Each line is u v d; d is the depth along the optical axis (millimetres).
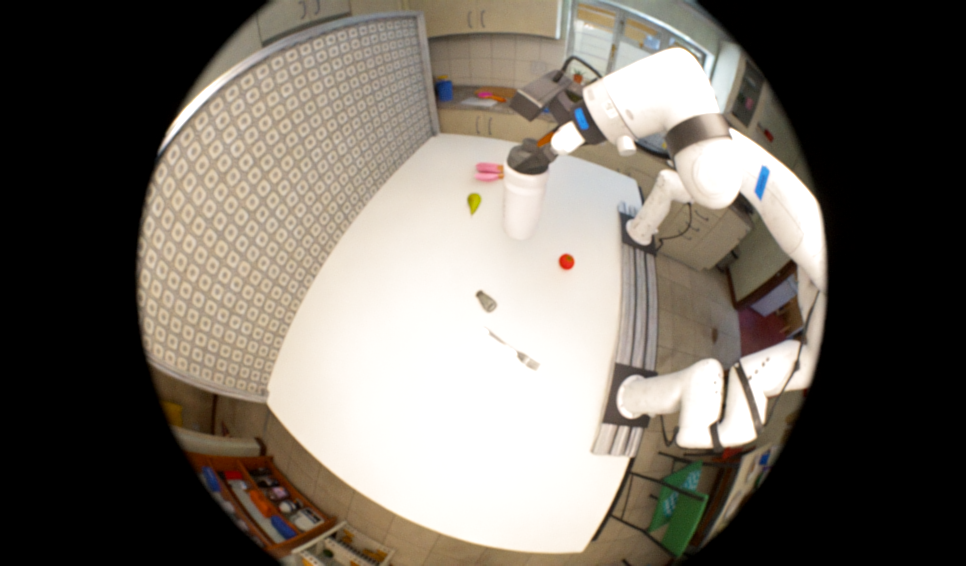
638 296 616
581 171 995
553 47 965
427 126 1109
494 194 899
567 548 257
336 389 535
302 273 657
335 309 665
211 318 271
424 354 598
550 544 279
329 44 304
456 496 394
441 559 570
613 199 895
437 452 462
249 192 346
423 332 629
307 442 429
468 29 825
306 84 346
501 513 362
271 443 868
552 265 726
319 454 416
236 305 375
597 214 843
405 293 691
